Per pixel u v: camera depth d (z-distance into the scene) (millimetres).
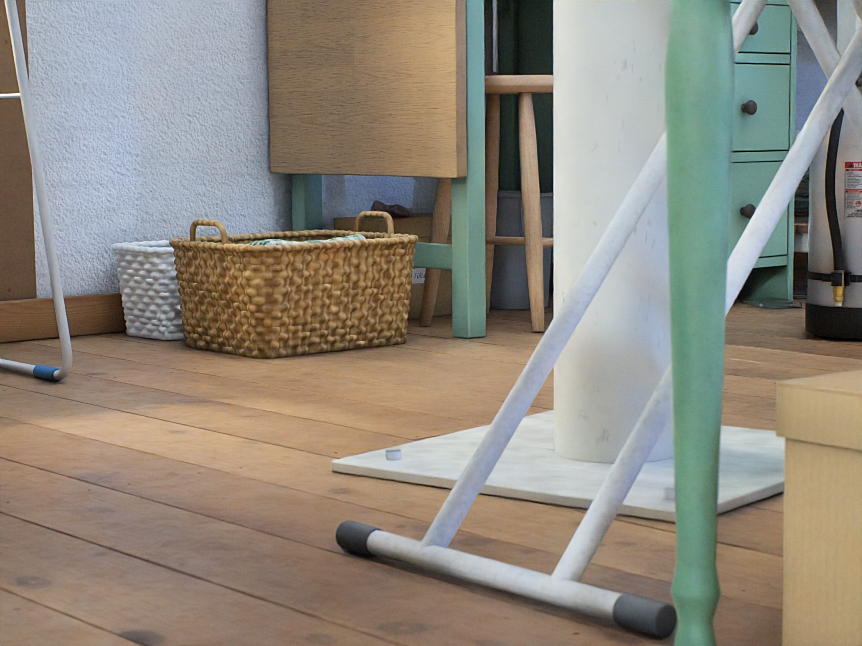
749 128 3681
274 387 2651
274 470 2016
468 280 3208
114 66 3336
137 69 3369
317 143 3438
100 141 3330
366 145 3325
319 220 3583
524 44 3878
